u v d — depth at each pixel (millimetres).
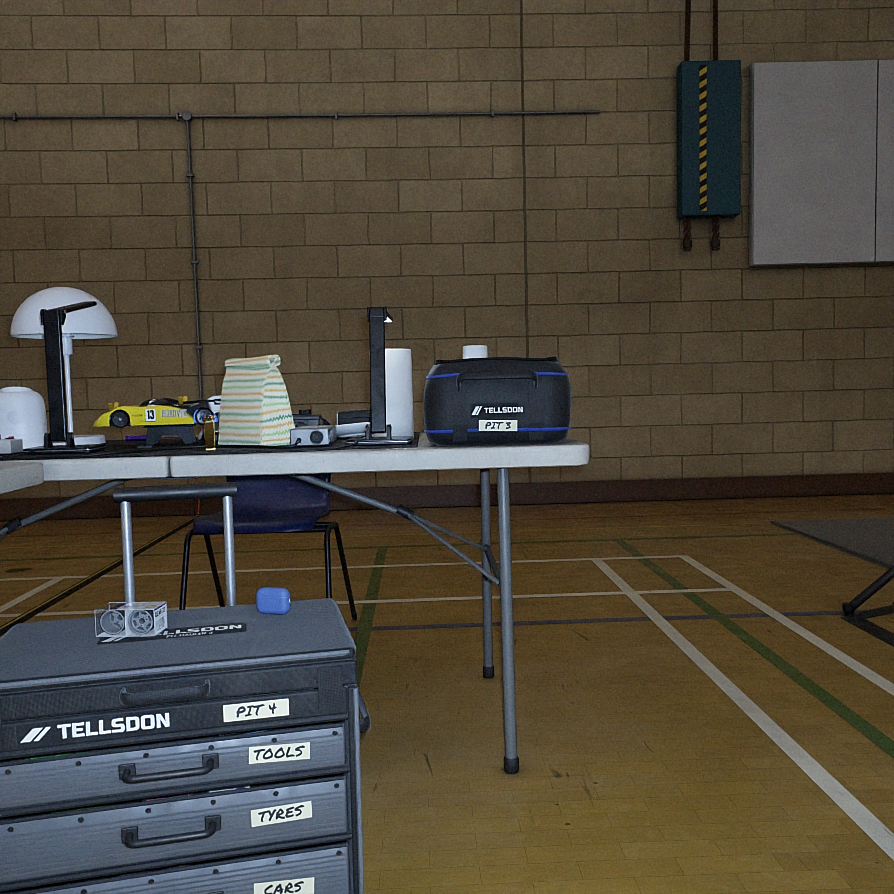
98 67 6297
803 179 6477
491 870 1639
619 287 6553
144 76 6314
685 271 6563
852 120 6464
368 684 2679
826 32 6493
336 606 1578
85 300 2367
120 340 6425
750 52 6479
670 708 2423
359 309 6485
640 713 2391
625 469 6642
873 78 6451
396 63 6380
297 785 1306
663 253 6548
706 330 6598
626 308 6564
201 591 3998
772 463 6685
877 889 1558
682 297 6575
